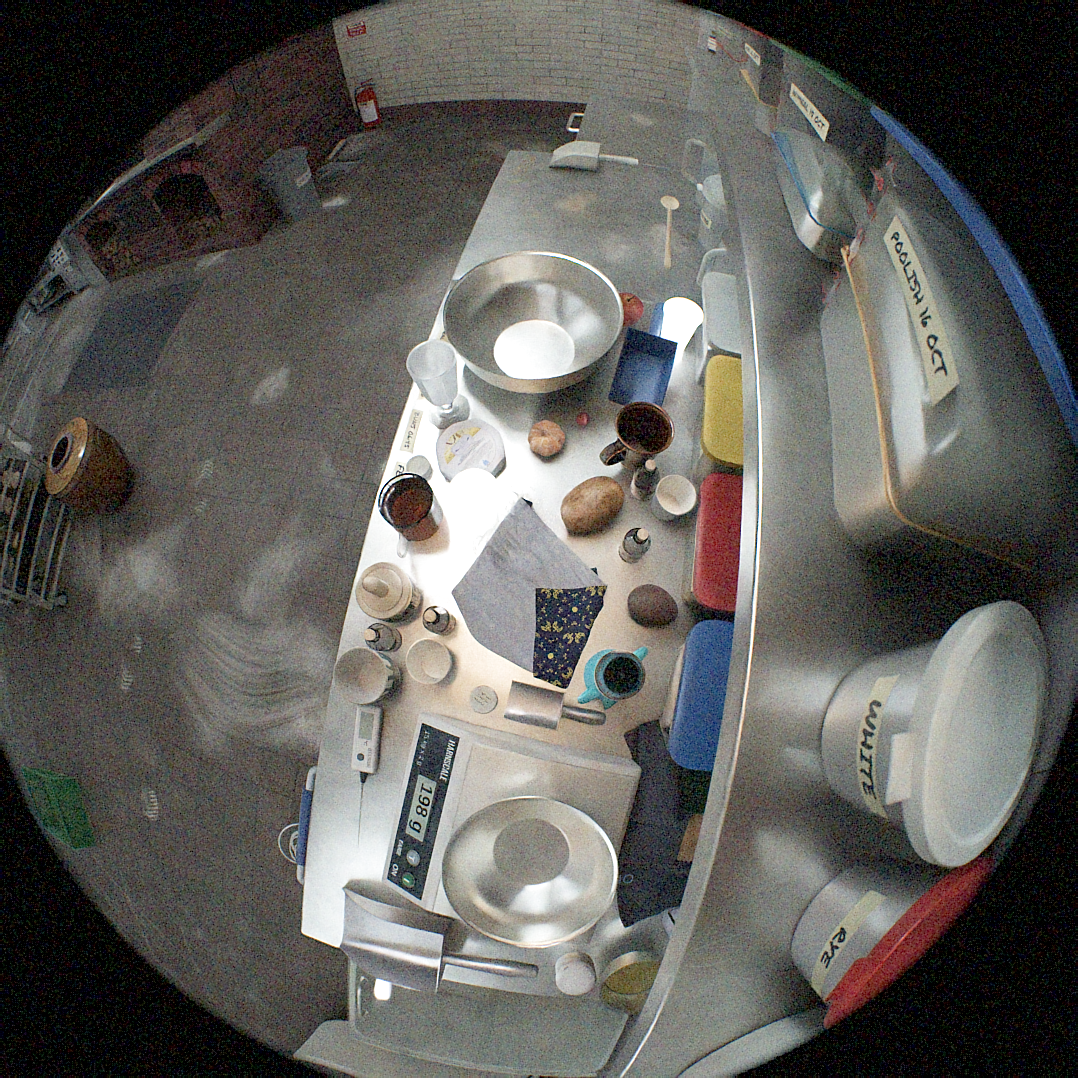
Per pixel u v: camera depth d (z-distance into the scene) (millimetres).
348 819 637
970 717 137
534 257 772
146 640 1587
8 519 1180
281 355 1919
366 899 577
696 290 878
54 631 1595
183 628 1600
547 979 556
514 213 954
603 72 2004
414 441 795
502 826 538
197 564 1668
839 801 230
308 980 1207
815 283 334
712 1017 189
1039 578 221
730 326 672
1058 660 174
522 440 791
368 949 561
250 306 2026
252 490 1743
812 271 338
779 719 247
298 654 1571
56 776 1257
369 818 637
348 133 2508
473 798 552
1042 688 132
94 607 1627
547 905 492
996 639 145
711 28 1231
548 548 740
